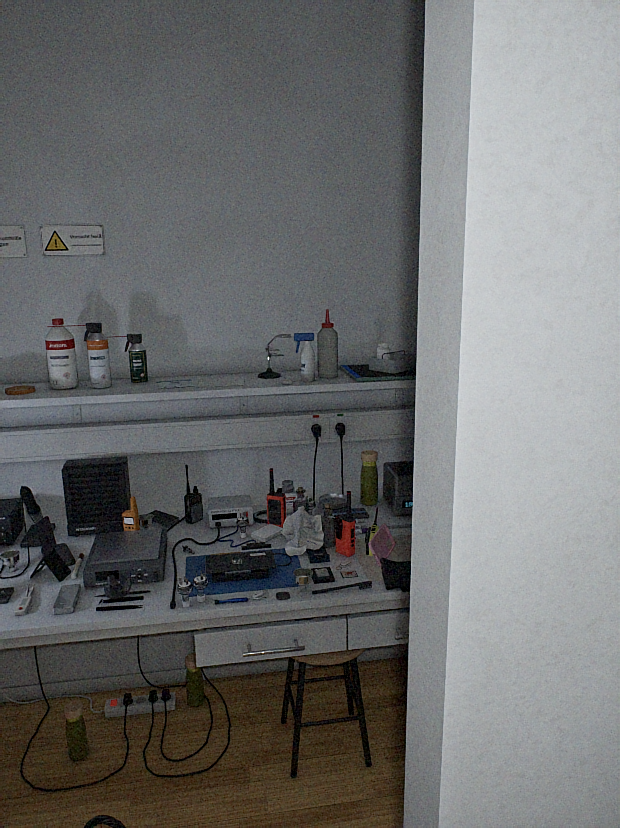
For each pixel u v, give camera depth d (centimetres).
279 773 211.5
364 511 228.1
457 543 53.0
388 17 211.3
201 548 204.3
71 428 220.8
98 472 211.3
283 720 233.2
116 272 216.9
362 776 209.7
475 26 43.6
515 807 61.0
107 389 207.0
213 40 204.7
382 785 206.0
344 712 239.2
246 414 235.2
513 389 50.5
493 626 55.6
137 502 237.3
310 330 232.2
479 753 58.7
